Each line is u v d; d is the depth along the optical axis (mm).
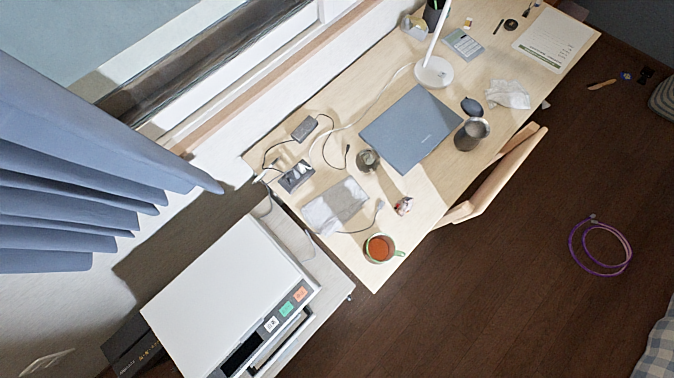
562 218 1501
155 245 874
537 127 794
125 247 771
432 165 845
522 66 968
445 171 838
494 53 990
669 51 1716
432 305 1365
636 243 1449
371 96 936
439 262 1434
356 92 943
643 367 955
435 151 861
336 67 941
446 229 1492
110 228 567
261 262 725
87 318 874
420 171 839
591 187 1558
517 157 754
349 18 790
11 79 262
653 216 1496
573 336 1309
